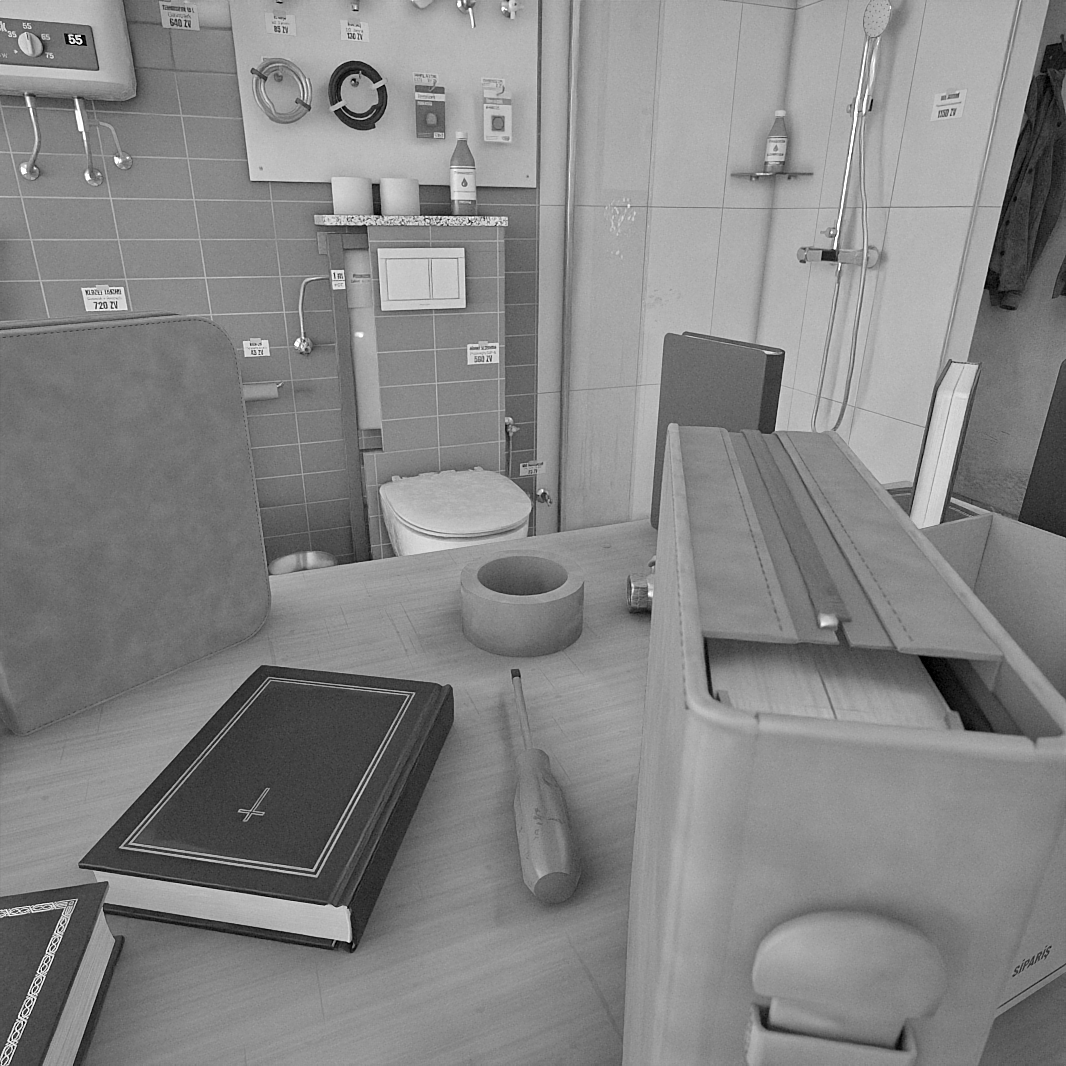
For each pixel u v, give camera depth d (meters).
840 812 0.108
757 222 2.698
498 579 0.666
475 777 0.471
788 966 0.115
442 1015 0.331
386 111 2.115
